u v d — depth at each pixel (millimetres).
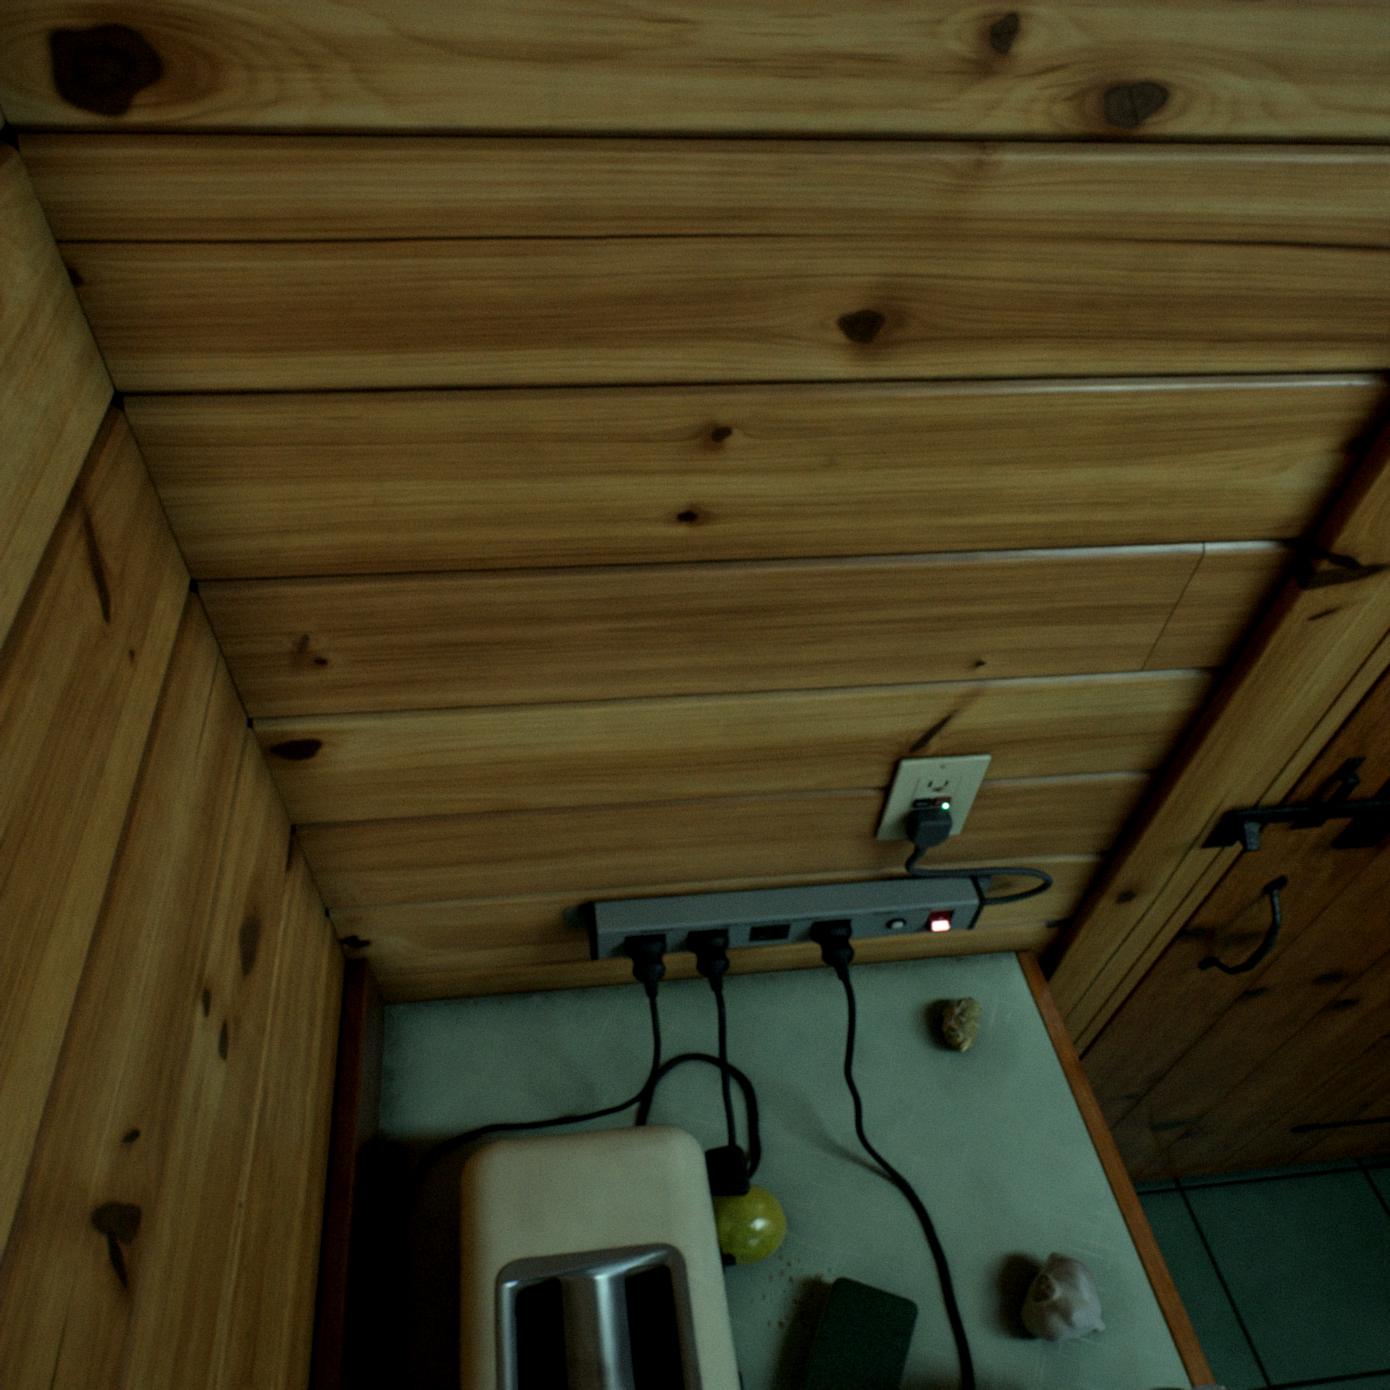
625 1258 740
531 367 559
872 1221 943
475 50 445
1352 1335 1703
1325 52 486
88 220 478
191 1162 562
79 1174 437
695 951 961
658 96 467
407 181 481
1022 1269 921
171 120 451
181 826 587
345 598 662
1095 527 692
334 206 486
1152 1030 1318
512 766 808
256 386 548
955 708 818
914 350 578
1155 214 536
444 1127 983
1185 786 905
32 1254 396
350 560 640
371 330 533
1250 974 1223
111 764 500
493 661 720
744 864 952
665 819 884
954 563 702
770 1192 956
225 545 621
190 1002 580
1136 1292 913
